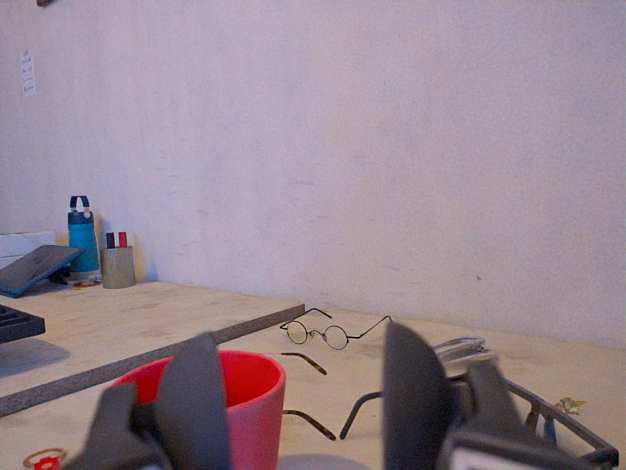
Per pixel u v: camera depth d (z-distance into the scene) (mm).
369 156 818
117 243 1407
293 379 545
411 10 745
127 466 70
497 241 691
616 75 582
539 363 559
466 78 699
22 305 1034
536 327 667
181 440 87
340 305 888
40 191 1733
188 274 1191
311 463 374
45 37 1592
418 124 755
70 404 508
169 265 1241
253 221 1021
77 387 602
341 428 427
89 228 1355
